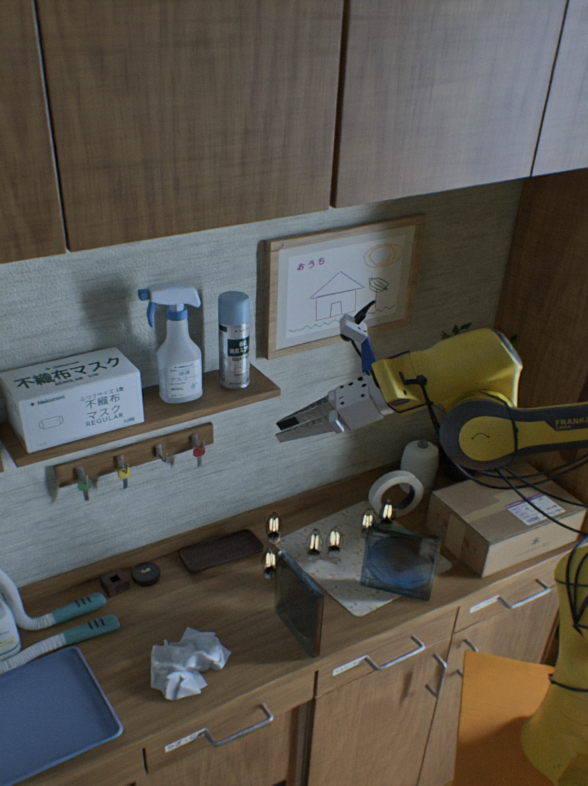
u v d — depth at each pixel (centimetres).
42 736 131.3
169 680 138.7
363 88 95.9
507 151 112.6
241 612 155.5
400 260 157.5
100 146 83.9
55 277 124.8
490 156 111.5
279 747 163.2
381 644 157.6
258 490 173.7
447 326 176.2
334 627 153.0
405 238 155.2
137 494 157.0
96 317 132.0
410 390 113.4
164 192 90.2
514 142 112.4
